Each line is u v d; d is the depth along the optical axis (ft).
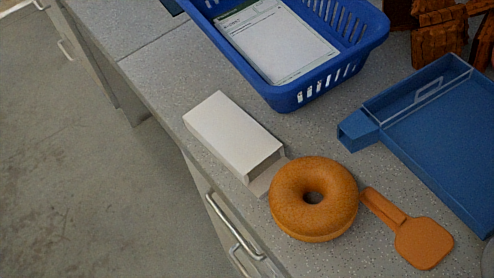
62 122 6.251
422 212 1.658
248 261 3.301
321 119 1.945
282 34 2.240
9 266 5.169
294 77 2.074
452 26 1.917
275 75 2.098
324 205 1.584
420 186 1.715
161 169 5.604
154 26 2.423
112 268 4.982
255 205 1.765
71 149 5.971
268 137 1.829
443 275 1.530
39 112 6.412
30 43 7.257
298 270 1.603
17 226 5.441
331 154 1.843
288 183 1.647
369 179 1.759
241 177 1.781
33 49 7.168
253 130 1.859
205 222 5.129
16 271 5.123
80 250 5.154
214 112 1.940
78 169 5.778
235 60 1.862
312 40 2.188
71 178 5.716
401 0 2.119
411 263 1.554
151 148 5.802
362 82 2.024
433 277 1.530
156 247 5.045
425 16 1.962
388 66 2.053
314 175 1.665
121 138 5.958
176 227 5.145
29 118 6.374
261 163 1.860
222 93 1.993
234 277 4.739
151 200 5.382
